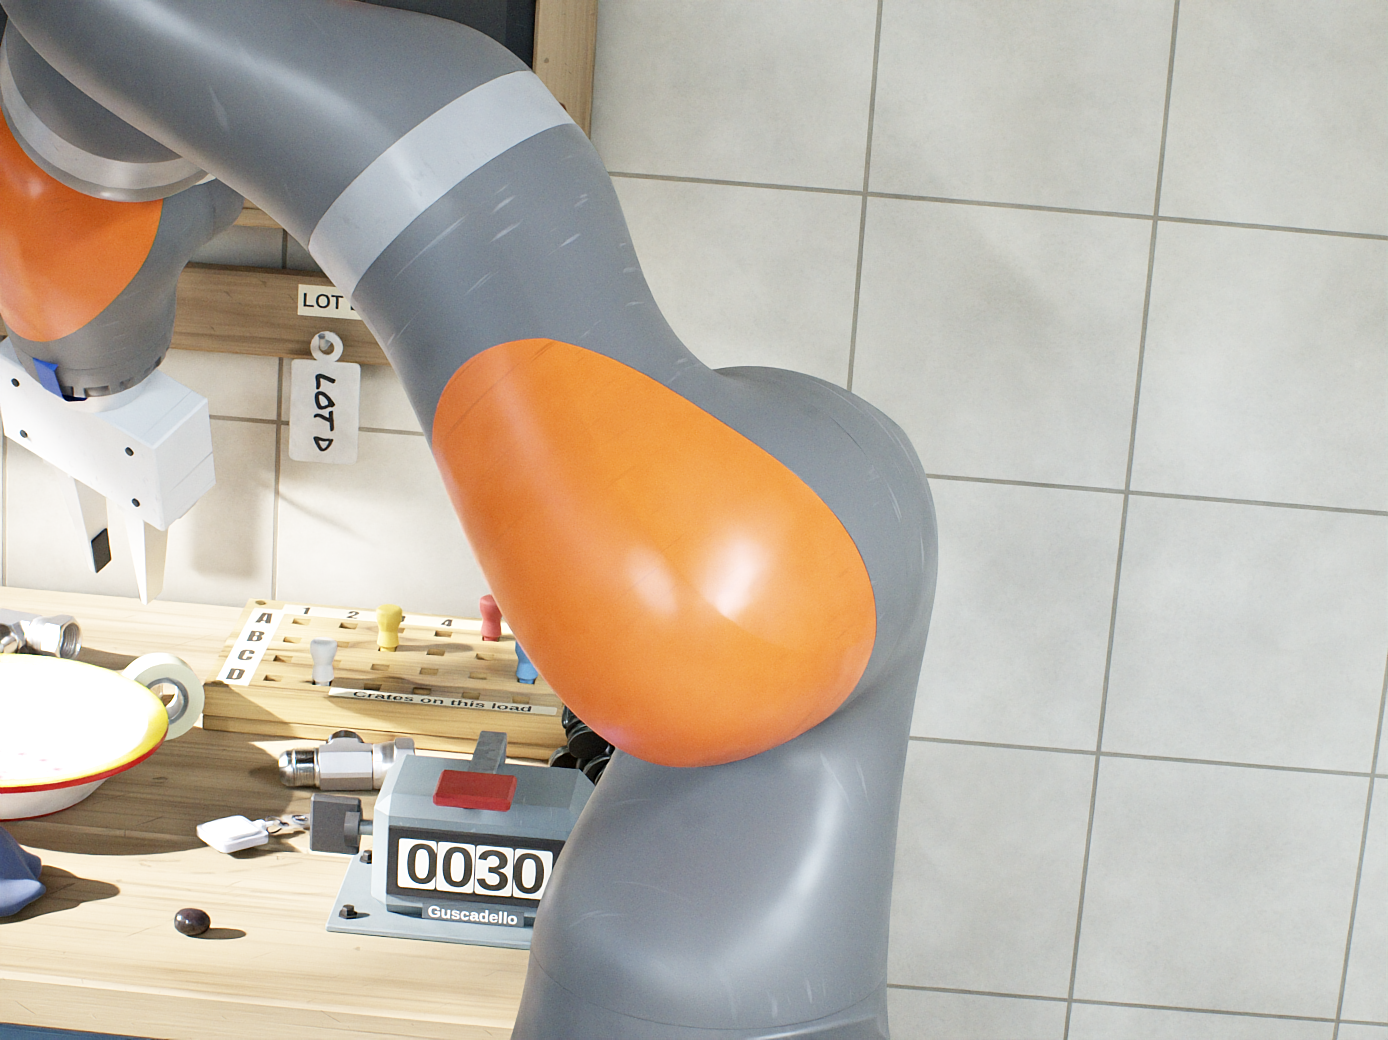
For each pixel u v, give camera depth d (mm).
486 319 1630
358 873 2198
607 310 1625
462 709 2388
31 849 2208
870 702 1704
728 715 1589
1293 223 2497
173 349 2576
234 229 2545
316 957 2097
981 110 2486
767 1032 1681
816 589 1596
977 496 2574
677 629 1569
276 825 2269
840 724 1706
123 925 2117
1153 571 2583
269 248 2548
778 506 1596
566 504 1586
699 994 1672
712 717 1588
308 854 2231
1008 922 2677
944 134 2493
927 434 2562
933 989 2698
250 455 2598
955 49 2474
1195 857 2651
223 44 1654
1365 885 2650
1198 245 2506
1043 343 2536
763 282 2534
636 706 1587
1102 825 2648
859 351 2546
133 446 2180
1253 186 2491
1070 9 2460
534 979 1734
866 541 1623
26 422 2244
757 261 2530
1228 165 2487
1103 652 2605
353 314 2534
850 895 1705
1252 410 2541
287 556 2620
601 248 1647
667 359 1621
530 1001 1738
